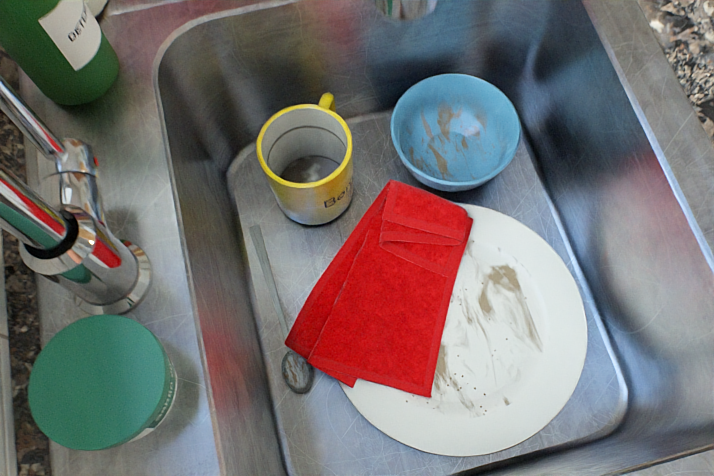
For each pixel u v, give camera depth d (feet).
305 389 1.788
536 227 1.978
